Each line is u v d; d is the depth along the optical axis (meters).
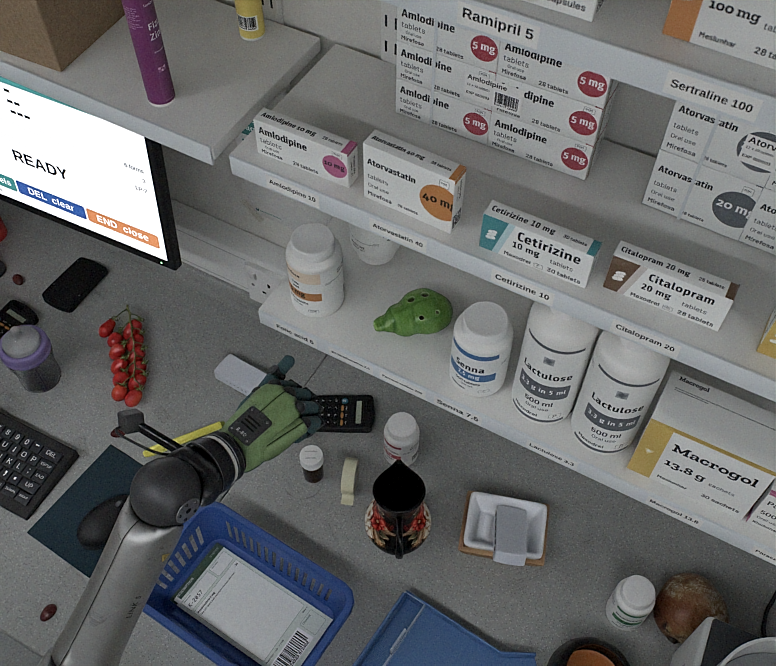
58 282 1.602
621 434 0.958
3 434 1.418
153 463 0.925
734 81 0.572
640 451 0.952
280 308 1.116
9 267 1.643
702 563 1.322
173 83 0.966
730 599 1.291
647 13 0.613
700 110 0.757
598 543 1.339
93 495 1.376
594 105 0.811
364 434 1.445
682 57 0.586
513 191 0.875
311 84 0.966
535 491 1.388
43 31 0.933
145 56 0.890
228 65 0.984
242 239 1.407
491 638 1.256
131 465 1.407
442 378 1.057
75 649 0.942
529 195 0.872
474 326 0.962
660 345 0.784
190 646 1.248
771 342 0.749
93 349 1.538
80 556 1.320
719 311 0.758
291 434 1.008
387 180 0.832
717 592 1.245
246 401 1.025
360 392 1.491
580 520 1.360
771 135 0.740
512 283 0.823
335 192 0.873
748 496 0.915
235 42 1.008
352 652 1.244
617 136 0.925
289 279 1.075
